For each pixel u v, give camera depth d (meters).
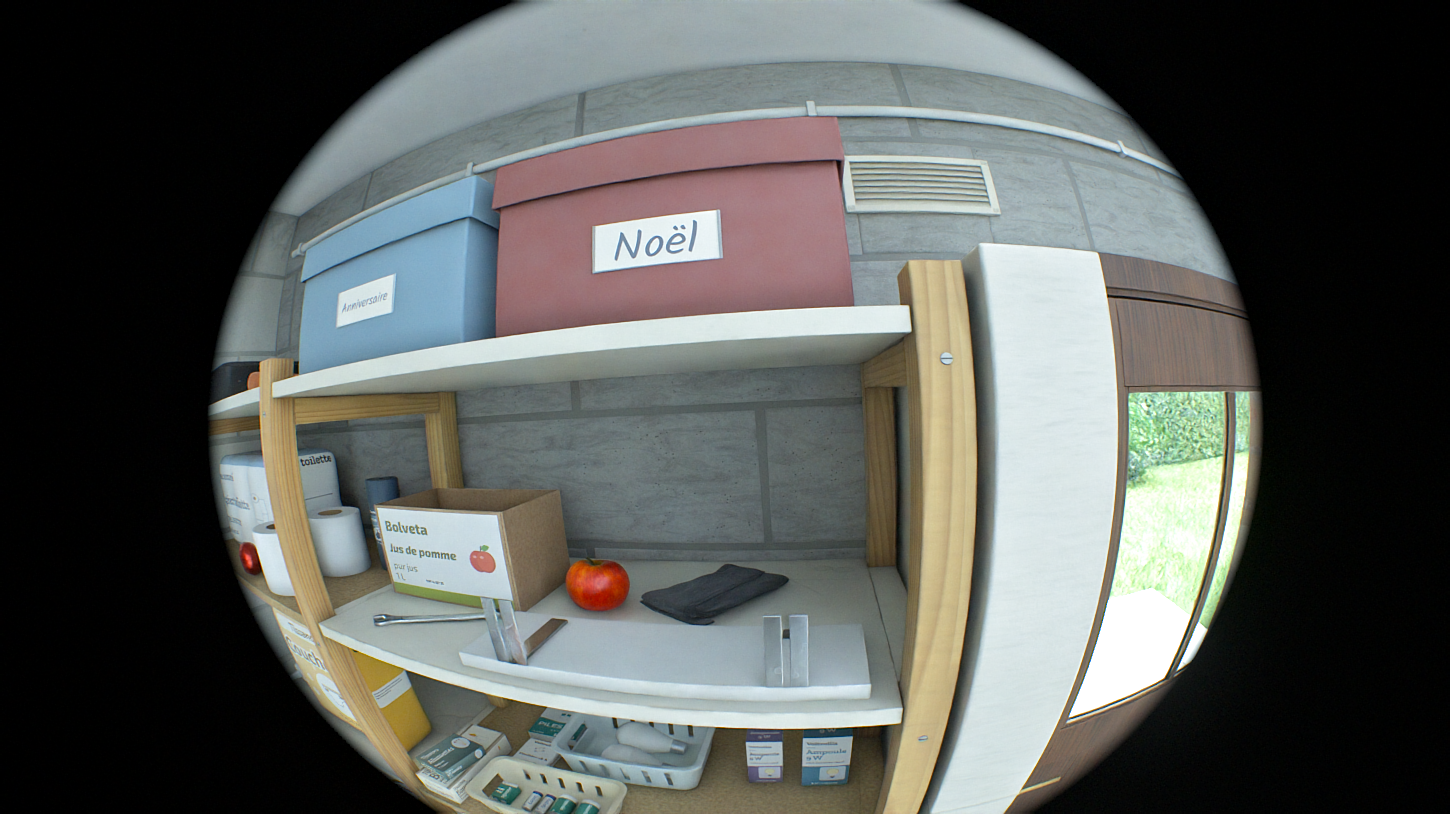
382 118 0.574
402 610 0.494
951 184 0.631
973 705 0.295
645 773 0.570
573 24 0.475
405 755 0.449
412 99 0.554
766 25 0.534
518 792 0.494
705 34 0.558
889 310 0.299
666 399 0.719
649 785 0.557
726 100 0.672
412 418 0.785
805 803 0.511
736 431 0.710
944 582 0.302
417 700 0.607
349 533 0.600
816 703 0.339
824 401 0.692
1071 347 0.271
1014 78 0.591
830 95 0.650
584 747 0.642
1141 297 0.604
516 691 0.359
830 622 0.488
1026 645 0.287
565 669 0.373
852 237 0.667
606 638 0.438
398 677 0.581
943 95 0.623
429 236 0.379
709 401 0.711
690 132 0.336
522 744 0.641
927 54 0.579
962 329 0.290
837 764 0.544
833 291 0.339
